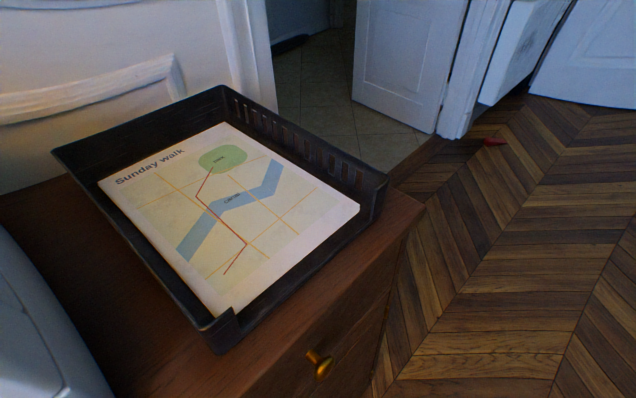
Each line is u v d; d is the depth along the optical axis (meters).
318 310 0.351
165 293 0.367
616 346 1.133
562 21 2.089
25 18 0.447
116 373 0.313
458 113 1.812
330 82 2.442
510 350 1.108
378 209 0.419
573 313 1.198
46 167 0.517
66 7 0.458
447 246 1.401
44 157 0.509
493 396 1.018
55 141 0.508
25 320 0.242
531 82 2.331
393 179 1.697
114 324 0.344
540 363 1.083
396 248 0.487
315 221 0.420
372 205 0.403
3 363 0.189
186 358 0.320
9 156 0.487
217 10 0.592
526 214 1.520
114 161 0.499
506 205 1.560
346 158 0.434
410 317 1.188
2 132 0.472
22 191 0.483
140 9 0.511
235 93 0.550
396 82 1.937
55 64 0.476
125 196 0.457
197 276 0.367
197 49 0.598
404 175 1.717
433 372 1.062
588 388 1.049
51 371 0.217
